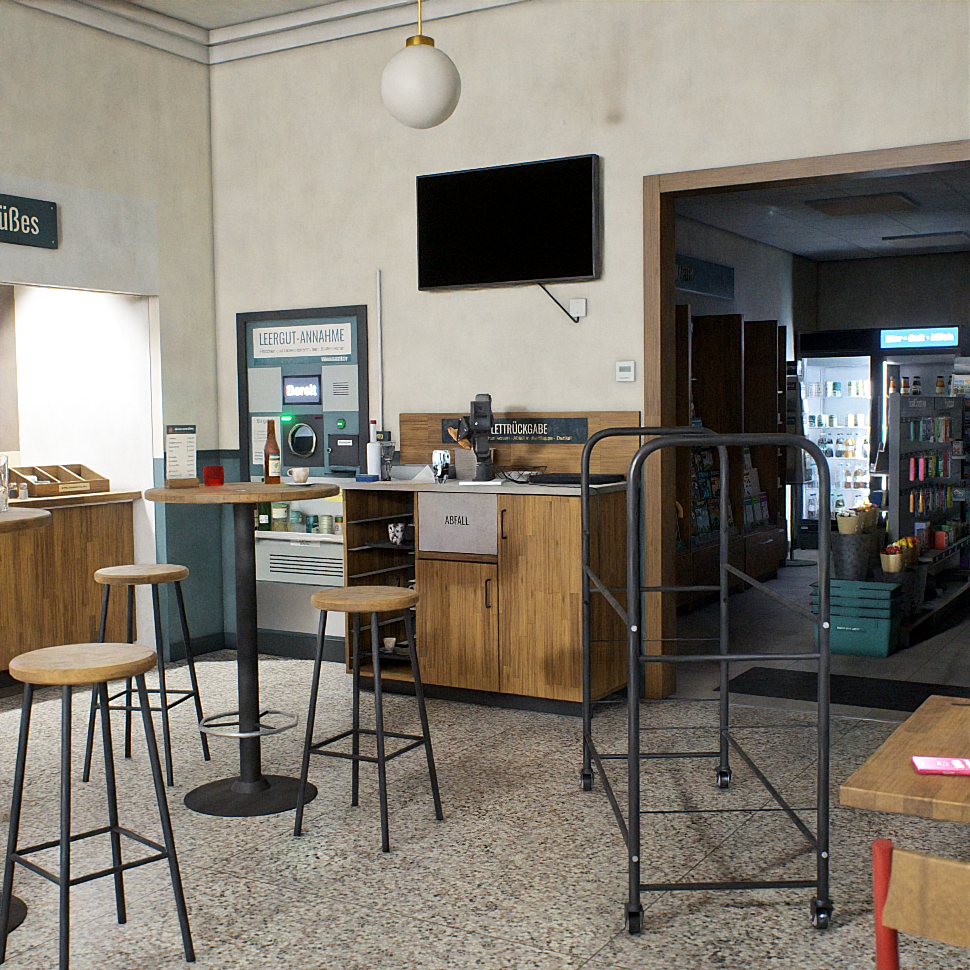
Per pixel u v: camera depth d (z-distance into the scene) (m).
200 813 4.180
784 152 5.277
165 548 6.671
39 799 4.352
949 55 4.919
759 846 3.799
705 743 4.966
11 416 7.234
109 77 6.257
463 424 5.726
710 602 8.450
